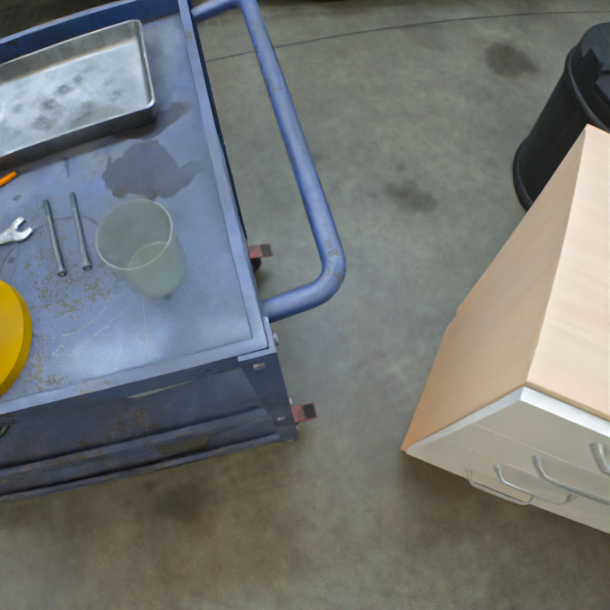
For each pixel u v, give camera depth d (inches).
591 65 40.26
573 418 19.42
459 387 33.04
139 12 25.56
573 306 20.70
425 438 38.29
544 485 33.06
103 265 20.47
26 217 21.43
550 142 50.33
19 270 20.44
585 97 42.51
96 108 23.46
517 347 22.97
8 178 21.99
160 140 22.82
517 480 35.30
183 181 21.93
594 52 39.40
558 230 23.46
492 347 28.23
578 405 19.45
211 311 19.68
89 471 42.81
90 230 21.10
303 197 19.98
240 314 19.62
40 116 23.43
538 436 23.18
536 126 54.12
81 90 23.99
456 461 38.33
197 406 31.68
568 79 44.05
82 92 23.93
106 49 25.03
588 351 19.95
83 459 29.02
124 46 25.13
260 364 18.01
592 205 22.59
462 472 41.95
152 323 19.51
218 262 20.45
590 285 21.06
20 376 18.72
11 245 20.91
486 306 35.33
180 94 23.88
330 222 19.34
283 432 37.59
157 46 25.29
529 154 55.65
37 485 42.23
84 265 20.03
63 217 21.37
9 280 20.28
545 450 24.88
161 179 21.99
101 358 19.00
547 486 32.96
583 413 19.48
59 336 19.34
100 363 18.93
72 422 31.26
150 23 26.07
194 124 23.13
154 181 21.94
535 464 26.80
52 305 19.83
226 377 32.36
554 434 21.86
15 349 18.43
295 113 21.52
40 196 21.83
